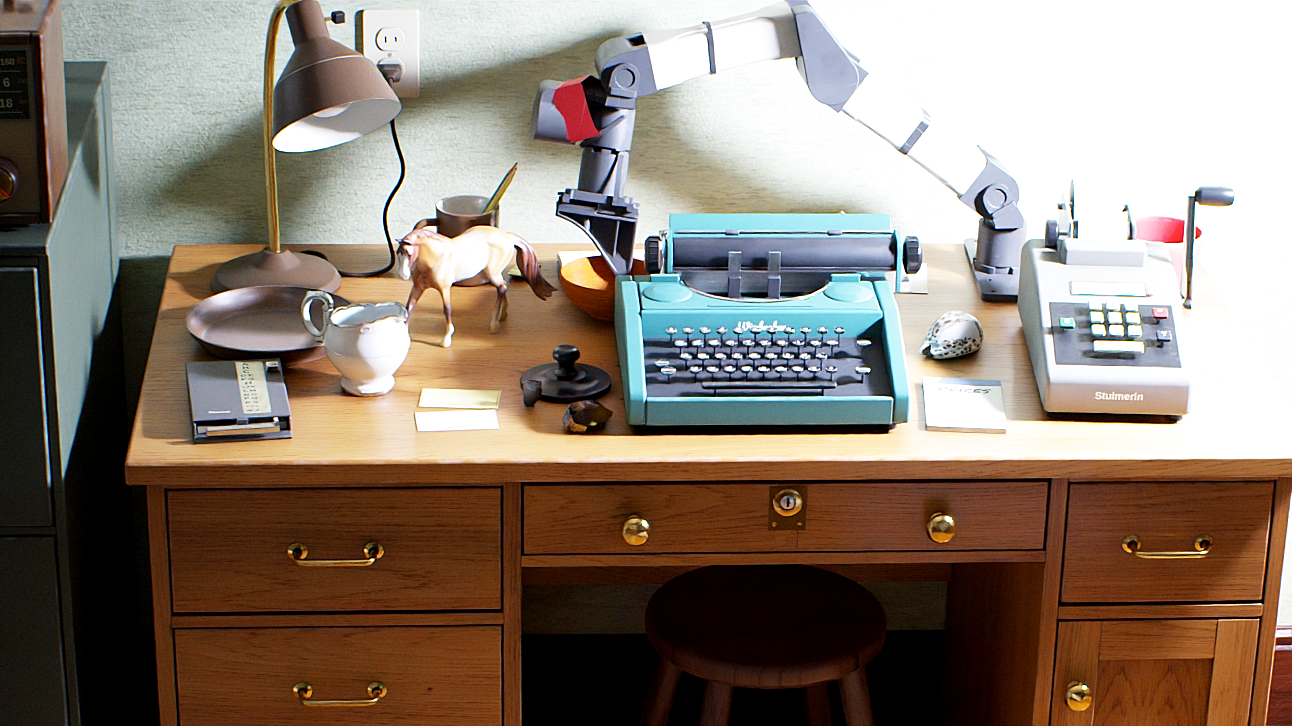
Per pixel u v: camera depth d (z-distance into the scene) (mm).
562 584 4191
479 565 3498
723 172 4044
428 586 3502
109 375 3861
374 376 3541
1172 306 3649
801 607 3834
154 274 4018
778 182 4058
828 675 3712
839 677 3728
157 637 3492
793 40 3778
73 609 3475
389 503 3453
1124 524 3563
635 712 4351
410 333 3734
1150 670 3659
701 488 3486
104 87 3808
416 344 3704
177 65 3902
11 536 3418
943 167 3892
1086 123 4069
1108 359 3574
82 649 3555
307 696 3541
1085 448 3512
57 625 3467
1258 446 3538
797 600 3850
